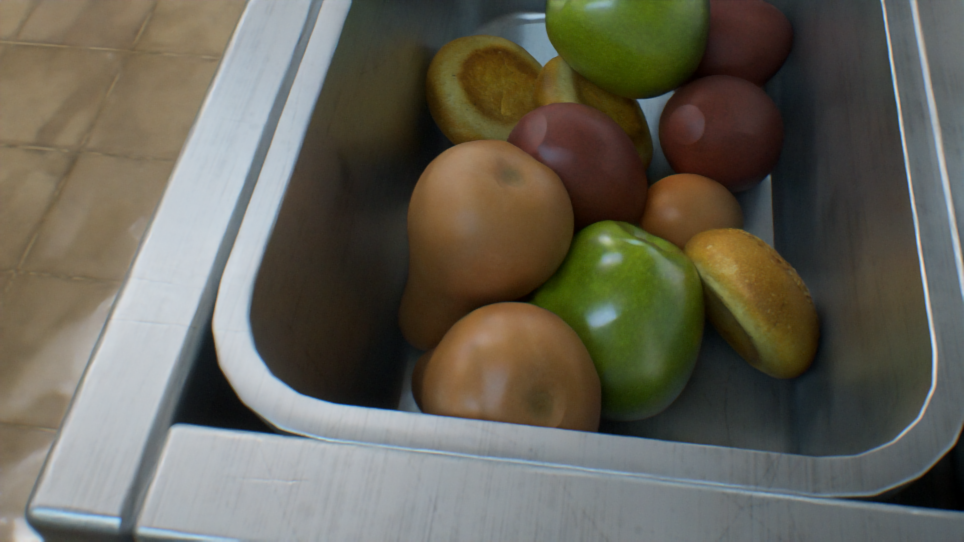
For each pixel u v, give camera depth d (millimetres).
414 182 538
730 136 509
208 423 365
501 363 382
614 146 475
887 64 426
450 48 564
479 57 566
